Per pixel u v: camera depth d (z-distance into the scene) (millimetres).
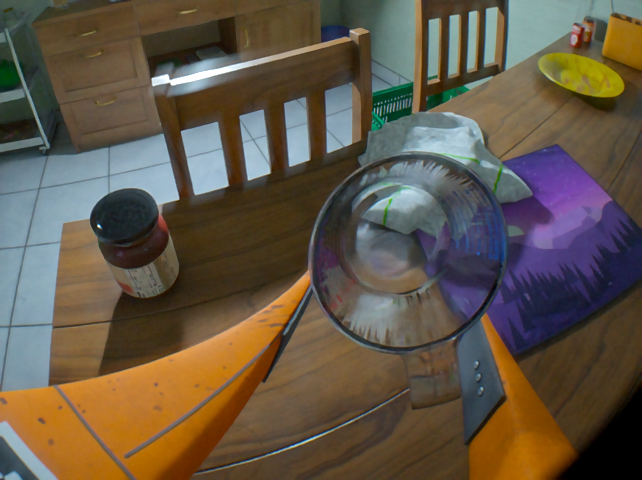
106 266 379
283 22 1874
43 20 1583
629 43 413
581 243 201
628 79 387
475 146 365
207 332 281
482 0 833
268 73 583
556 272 193
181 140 555
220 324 288
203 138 1857
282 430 171
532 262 221
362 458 127
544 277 197
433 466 95
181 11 1726
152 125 1895
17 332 840
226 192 483
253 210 440
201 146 1791
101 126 1842
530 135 400
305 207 425
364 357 216
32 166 1797
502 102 504
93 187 1584
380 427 148
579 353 105
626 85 377
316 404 187
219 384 52
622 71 418
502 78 574
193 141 1845
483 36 863
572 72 493
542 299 178
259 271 345
